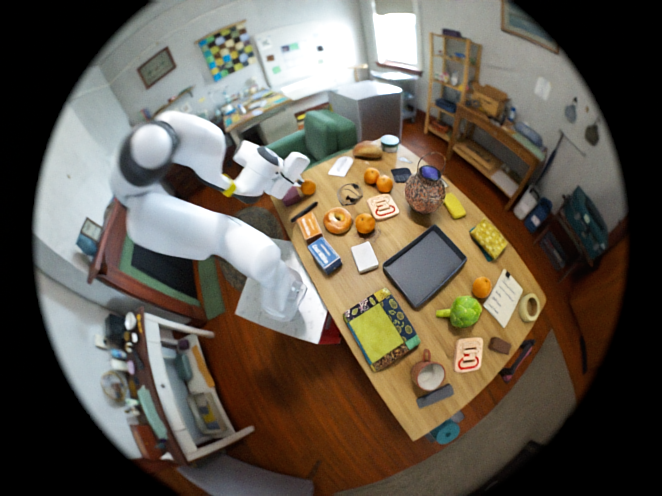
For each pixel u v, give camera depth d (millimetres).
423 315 520
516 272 493
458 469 368
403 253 631
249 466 466
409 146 2057
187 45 977
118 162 125
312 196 838
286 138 1443
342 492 453
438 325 492
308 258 689
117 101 822
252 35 1354
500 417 529
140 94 1055
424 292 551
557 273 913
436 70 1510
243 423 877
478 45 723
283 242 855
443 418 323
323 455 707
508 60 610
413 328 472
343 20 1563
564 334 601
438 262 590
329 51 2023
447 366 418
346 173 879
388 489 416
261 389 1042
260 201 1969
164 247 244
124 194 175
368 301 537
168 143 182
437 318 504
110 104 697
